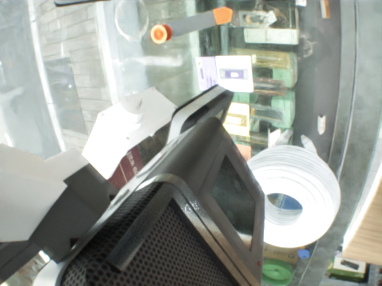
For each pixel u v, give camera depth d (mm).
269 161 323
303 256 426
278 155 325
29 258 540
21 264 515
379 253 405
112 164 362
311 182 296
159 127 408
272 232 369
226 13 306
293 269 458
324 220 308
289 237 358
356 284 964
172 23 356
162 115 398
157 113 396
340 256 1205
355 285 961
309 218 321
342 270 1111
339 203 317
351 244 442
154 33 374
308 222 324
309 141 319
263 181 336
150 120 380
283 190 330
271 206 396
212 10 315
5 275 465
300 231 339
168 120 422
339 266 1143
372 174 1127
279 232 365
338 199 309
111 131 343
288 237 359
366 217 398
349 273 1076
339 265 1149
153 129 388
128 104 340
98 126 355
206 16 324
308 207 318
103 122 344
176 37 365
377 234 394
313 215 316
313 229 323
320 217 308
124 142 338
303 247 417
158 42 376
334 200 296
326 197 293
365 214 398
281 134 342
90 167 52
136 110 339
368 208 389
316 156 318
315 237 331
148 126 370
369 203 391
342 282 1008
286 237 361
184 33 355
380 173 370
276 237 370
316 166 304
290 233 353
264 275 508
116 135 341
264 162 327
